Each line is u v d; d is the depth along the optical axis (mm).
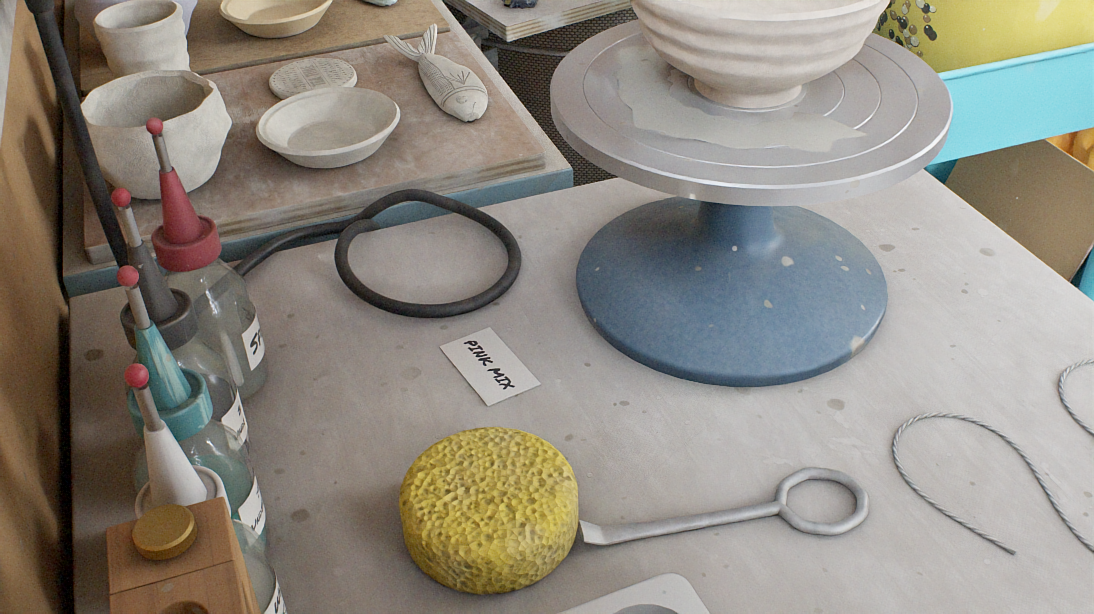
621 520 428
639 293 517
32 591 373
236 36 798
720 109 462
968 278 551
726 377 485
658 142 440
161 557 272
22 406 427
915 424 467
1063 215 1160
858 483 434
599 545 418
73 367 513
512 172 644
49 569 405
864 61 497
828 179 413
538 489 405
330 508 437
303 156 612
